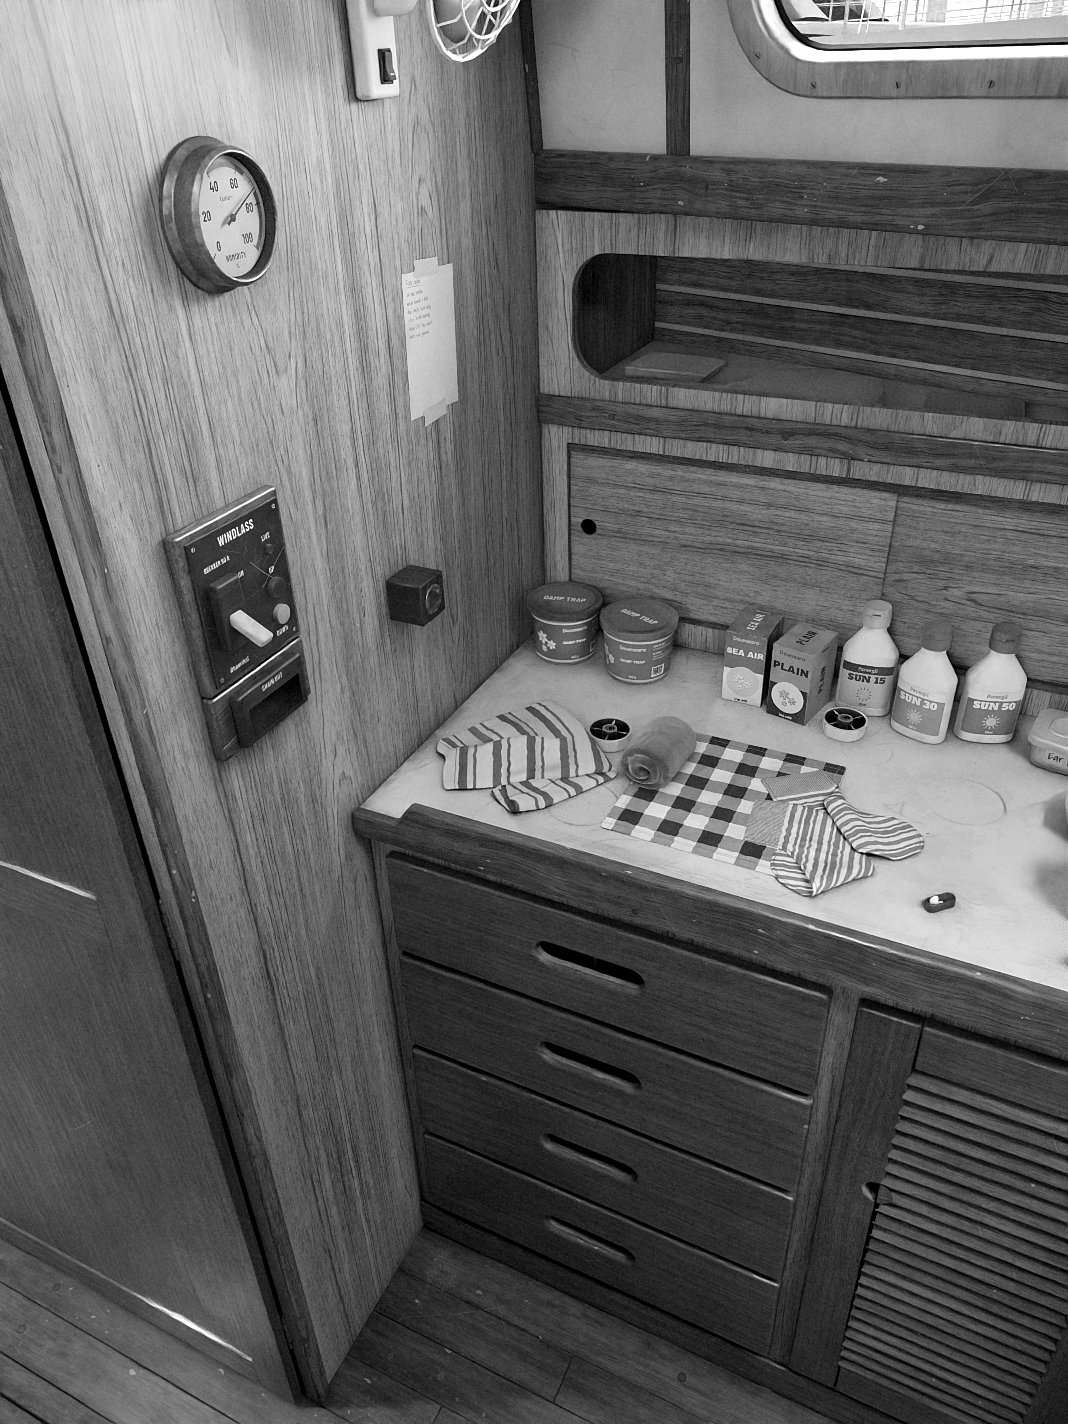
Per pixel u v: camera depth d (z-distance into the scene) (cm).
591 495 147.3
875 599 136.6
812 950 100.3
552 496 149.5
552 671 147.7
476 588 138.1
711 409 132.9
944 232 100.3
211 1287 138.8
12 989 118.9
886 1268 121.2
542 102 124.8
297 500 100.3
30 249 69.5
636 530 146.9
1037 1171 104.0
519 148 124.0
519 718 134.9
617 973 125.0
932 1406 130.6
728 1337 143.5
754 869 111.1
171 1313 151.3
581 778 124.9
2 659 86.4
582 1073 129.0
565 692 142.8
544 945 129.2
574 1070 129.4
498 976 126.0
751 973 107.6
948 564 131.1
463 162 113.9
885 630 130.1
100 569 79.4
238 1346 145.7
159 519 84.8
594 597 148.4
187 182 77.6
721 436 133.3
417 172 106.6
